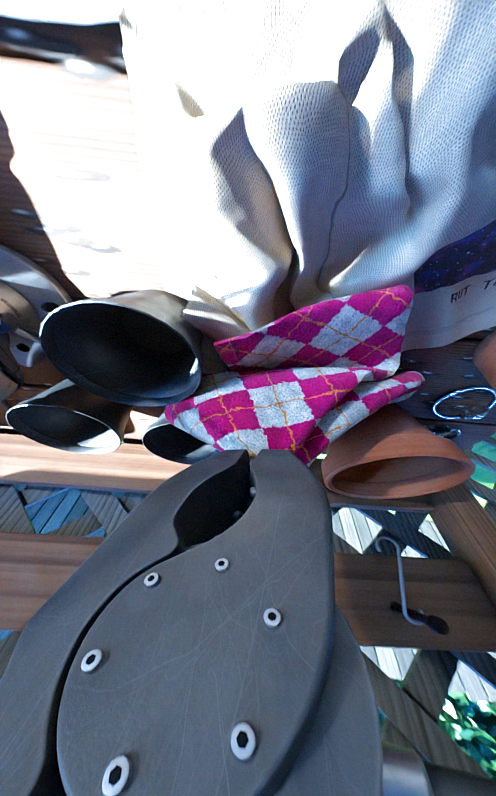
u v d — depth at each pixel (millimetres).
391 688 236
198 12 95
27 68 116
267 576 57
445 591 259
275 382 179
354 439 241
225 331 170
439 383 270
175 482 101
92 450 278
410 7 92
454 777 51
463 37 93
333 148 106
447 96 101
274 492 87
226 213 122
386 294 156
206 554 64
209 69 105
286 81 112
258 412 166
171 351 247
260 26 99
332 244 160
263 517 75
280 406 169
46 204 157
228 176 110
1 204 158
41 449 353
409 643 224
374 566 272
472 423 330
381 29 90
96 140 134
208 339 192
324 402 165
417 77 103
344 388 167
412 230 142
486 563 265
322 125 99
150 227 165
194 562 63
